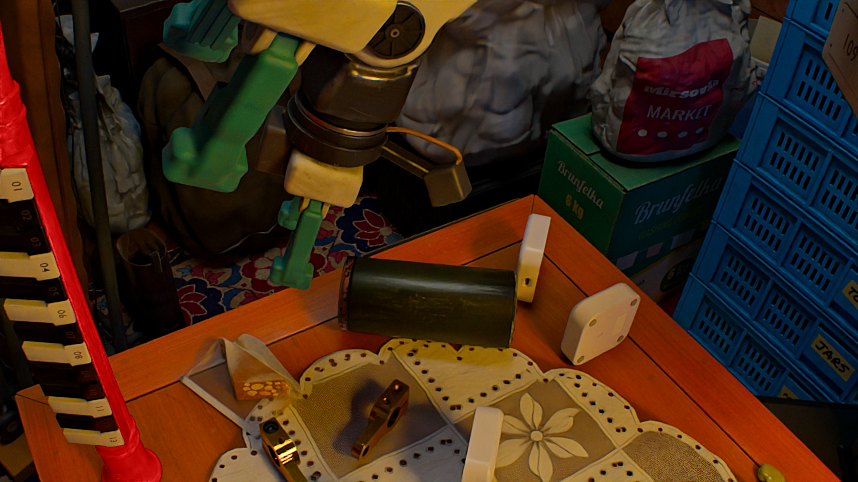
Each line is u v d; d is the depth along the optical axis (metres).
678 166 1.199
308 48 0.237
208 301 1.399
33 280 0.401
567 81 1.300
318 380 0.664
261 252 1.504
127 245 1.271
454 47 1.232
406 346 0.698
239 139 0.257
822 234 1.060
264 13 0.216
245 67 0.238
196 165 0.262
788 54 1.010
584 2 1.328
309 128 0.474
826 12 0.940
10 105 0.341
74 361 0.445
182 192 1.307
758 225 1.172
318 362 0.679
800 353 1.163
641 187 1.164
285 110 0.493
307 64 0.478
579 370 0.691
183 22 0.294
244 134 0.255
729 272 1.260
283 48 0.235
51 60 0.906
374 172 1.606
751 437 0.641
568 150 1.238
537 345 0.711
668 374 0.693
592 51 1.349
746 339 1.270
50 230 0.383
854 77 0.556
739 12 1.118
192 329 0.699
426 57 1.275
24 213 0.366
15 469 1.064
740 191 1.174
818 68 1.133
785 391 1.215
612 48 1.138
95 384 0.464
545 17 1.271
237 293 1.419
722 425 0.650
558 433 0.634
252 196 1.363
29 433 0.598
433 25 0.433
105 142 1.368
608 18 2.218
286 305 0.729
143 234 1.276
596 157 1.202
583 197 1.242
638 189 1.162
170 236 1.531
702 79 1.073
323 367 0.675
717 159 1.240
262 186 1.370
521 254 0.708
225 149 0.259
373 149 0.487
